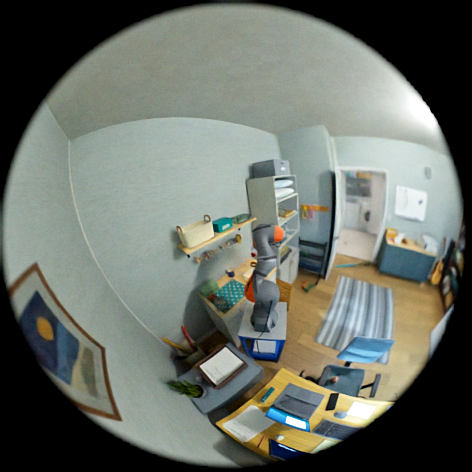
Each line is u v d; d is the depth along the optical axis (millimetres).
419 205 671
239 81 517
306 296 1935
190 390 379
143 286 977
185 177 1096
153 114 677
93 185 577
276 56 238
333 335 1122
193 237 1038
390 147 843
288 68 331
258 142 1642
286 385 465
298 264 2338
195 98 654
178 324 1267
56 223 246
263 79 490
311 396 306
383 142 922
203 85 513
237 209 1591
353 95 361
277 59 264
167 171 974
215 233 1248
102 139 509
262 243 872
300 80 434
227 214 1502
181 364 1024
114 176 684
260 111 1027
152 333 1024
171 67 260
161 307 1113
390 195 1245
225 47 186
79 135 328
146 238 961
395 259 1196
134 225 876
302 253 2248
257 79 493
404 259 1009
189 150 1054
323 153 1473
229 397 464
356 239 2941
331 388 358
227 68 369
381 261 1504
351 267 2121
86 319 259
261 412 298
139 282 949
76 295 272
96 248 668
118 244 800
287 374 549
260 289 766
